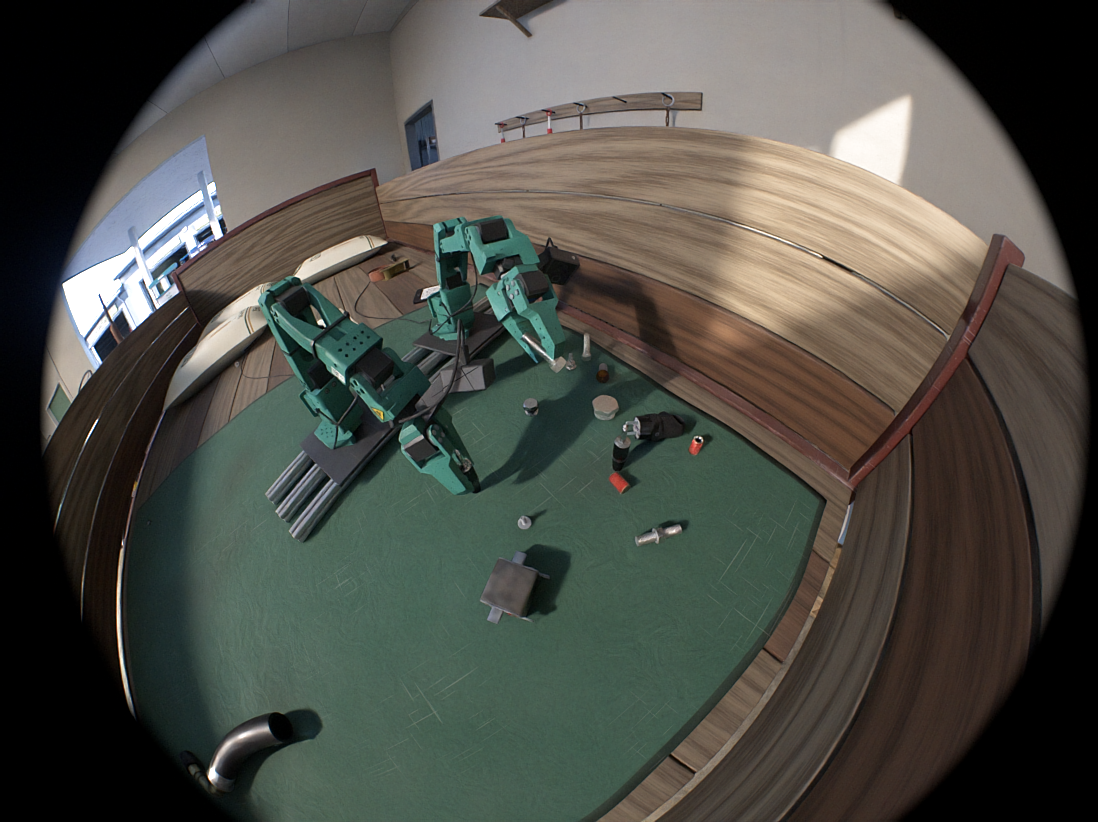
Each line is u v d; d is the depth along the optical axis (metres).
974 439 0.093
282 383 0.555
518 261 0.287
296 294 0.212
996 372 0.072
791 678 0.162
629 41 0.730
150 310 3.761
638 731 0.176
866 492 0.273
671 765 0.145
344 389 0.343
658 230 0.402
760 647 0.217
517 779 0.141
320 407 0.319
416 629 0.245
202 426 0.463
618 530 0.328
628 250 0.467
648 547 0.312
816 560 0.272
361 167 2.891
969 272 0.092
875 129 0.356
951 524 0.091
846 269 0.240
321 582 0.265
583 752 0.164
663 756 0.153
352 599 0.258
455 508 0.350
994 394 0.073
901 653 0.071
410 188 0.989
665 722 0.179
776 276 0.306
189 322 0.808
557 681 0.217
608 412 0.428
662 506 0.346
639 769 0.146
